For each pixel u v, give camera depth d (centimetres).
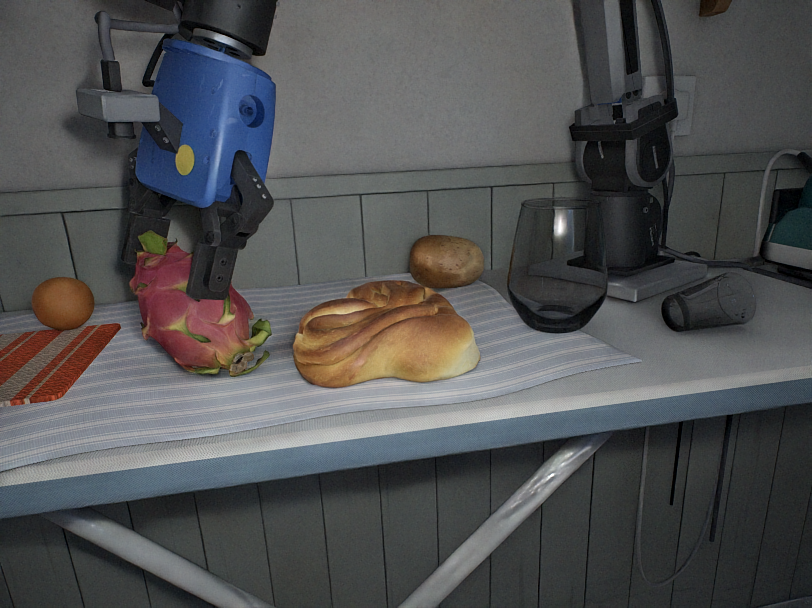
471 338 41.2
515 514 56.2
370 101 75.0
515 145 80.5
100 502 32.4
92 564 86.1
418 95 75.9
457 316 42.0
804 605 119.5
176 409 37.6
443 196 80.0
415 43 74.0
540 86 78.7
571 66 78.7
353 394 38.6
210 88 37.1
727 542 111.0
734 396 38.9
